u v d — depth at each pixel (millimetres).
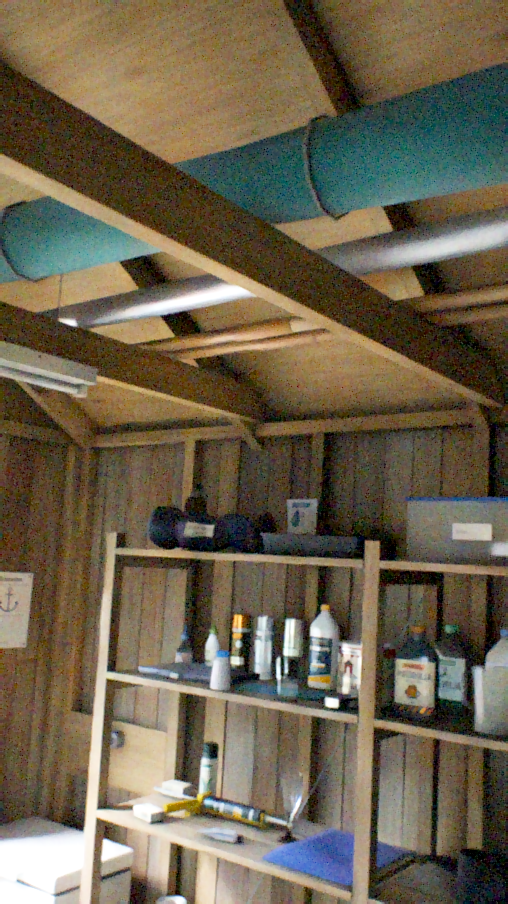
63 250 1753
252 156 1472
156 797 2806
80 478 3496
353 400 2756
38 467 3383
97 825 2638
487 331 2295
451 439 2577
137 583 3289
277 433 2919
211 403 2711
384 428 2669
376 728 2117
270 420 3025
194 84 1993
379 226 2005
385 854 2348
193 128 2098
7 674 3229
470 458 2532
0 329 2059
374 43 1753
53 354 2190
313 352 2632
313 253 1620
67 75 2106
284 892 2713
